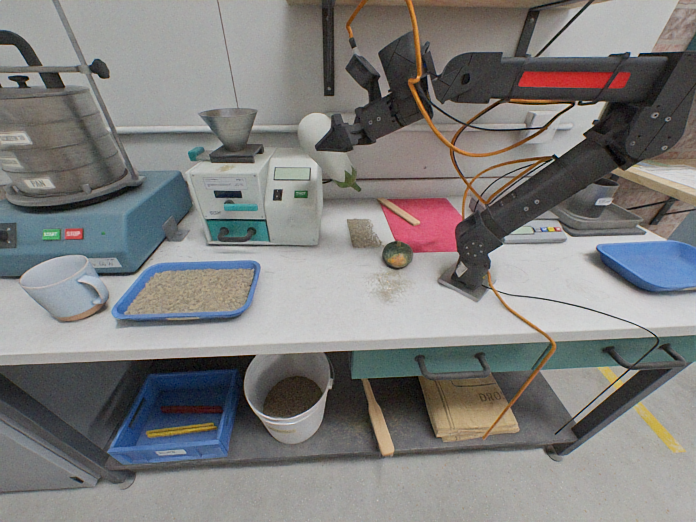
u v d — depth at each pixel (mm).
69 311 483
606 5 703
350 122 801
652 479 1029
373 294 570
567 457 1086
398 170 934
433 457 1086
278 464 1066
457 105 824
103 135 612
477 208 839
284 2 668
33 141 514
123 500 977
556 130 882
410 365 583
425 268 642
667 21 729
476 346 554
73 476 877
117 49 705
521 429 990
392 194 964
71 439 787
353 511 955
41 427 706
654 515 946
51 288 448
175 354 475
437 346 502
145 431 969
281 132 843
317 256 680
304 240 695
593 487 1010
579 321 512
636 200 1058
